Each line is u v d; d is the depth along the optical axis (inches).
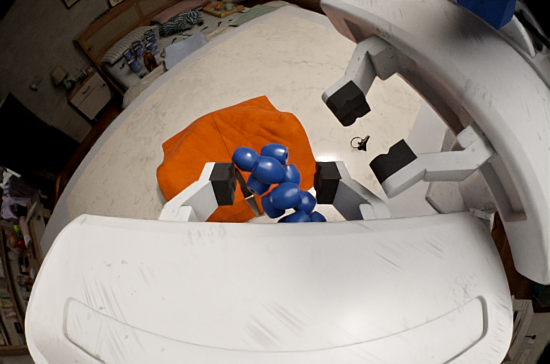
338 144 18.45
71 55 41.39
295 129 16.22
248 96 20.84
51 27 20.85
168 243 2.13
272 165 3.50
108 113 69.66
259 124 17.66
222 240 2.17
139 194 17.95
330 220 16.32
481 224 1.97
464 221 2.08
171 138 19.62
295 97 20.48
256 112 17.85
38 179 48.68
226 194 3.77
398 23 2.05
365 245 2.04
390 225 2.22
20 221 20.56
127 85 45.52
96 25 38.75
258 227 2.33
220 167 3.80
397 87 20.93
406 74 2.97
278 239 2.16
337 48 23.60
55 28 23.29
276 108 20.09
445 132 18.52
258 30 25.90
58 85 44.79
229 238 2.19
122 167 19.12
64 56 38.22
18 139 30.17
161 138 19.85
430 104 2.67
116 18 44.33
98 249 1.99
